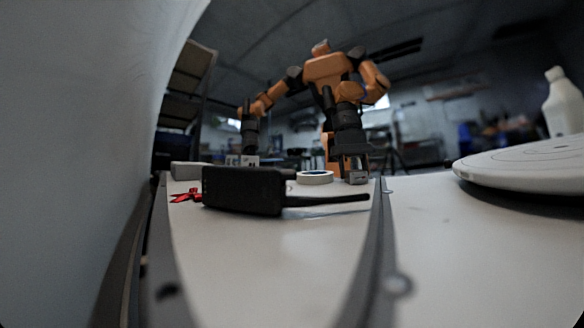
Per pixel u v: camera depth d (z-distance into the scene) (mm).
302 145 6227
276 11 2134
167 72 316
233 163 566
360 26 2377
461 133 1955
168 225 78
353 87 357
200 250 60
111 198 58
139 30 63
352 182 249
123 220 74
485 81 1649
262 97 777
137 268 60
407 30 2166
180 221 91
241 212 137
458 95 2357
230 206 133
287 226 107
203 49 844
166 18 111
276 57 3526
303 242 80
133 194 126
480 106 1820
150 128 259
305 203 130
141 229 123
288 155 3137
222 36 2591
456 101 2384
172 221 87
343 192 205
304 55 3472
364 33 2554
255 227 104
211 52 864
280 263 58
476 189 67
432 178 164
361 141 301
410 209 94
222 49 2999
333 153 308
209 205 137
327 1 1895
